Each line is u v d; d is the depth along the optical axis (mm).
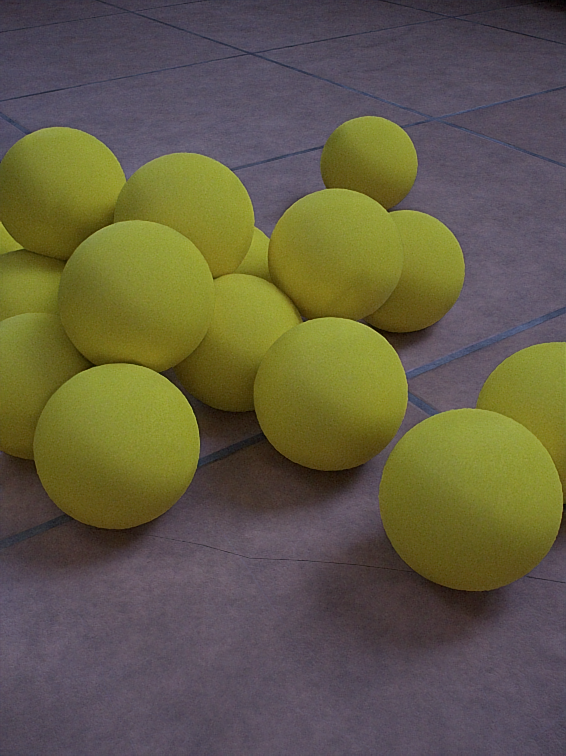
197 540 394
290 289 460
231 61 1081
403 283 500
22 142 470
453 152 797
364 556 383
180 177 438
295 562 381
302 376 391
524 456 331
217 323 436
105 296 385
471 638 345
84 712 321
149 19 1294
